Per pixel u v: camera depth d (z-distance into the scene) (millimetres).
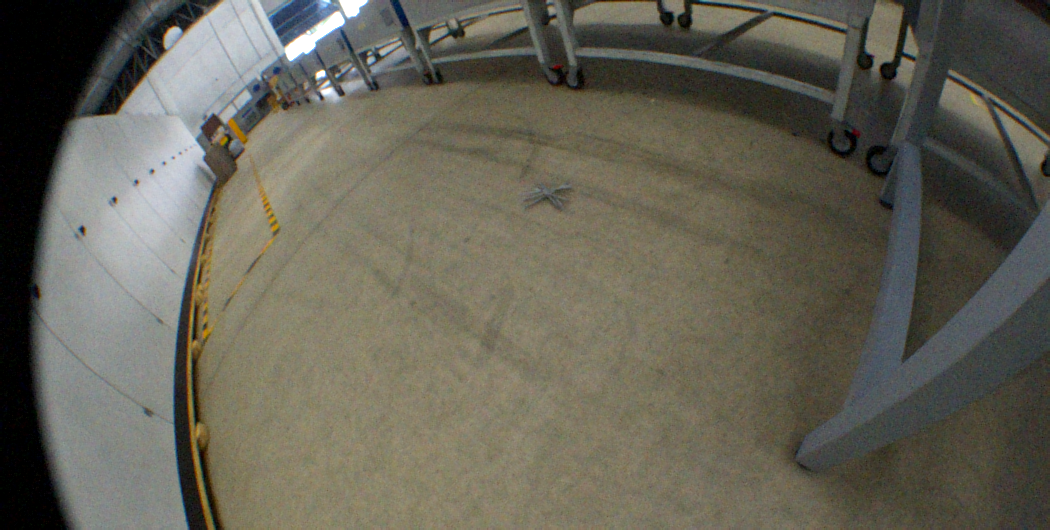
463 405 705
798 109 1063
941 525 410
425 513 599
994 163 828
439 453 660
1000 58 298
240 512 622
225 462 722
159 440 486
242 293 1194
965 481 432
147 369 577
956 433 484
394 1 1306
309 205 1403
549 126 1199
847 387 591
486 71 1749
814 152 928
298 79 3196
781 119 1035
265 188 1958
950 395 197
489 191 1051
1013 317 117
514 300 816
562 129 1170
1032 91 275
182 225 1537
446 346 786
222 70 5372
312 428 735
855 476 509
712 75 1261
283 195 1658
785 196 848
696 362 672
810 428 571
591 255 843
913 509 446
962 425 487
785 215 816
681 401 641
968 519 392
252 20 5147
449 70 1981
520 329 774
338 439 708
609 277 803
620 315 750
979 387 168
